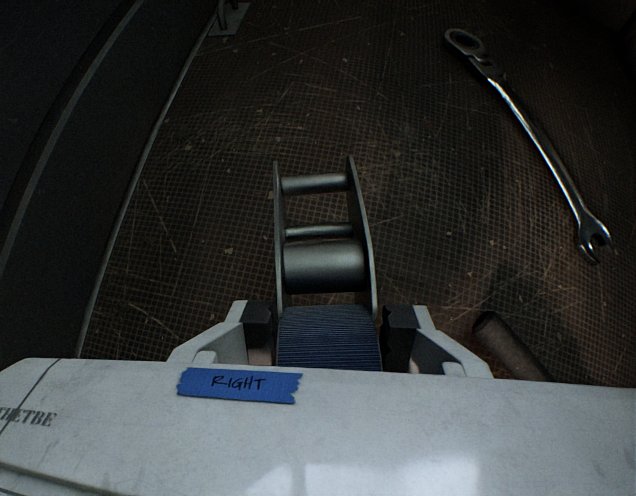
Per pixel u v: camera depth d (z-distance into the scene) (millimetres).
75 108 186
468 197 216
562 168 186
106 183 248
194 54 277
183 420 69
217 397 73
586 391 55
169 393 76
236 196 256
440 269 221
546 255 200
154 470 61
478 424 56
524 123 193
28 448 70
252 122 257
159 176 273
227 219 257
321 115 244
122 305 271
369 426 61
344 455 57
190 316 259
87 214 241
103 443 68
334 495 52
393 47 230
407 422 60
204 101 268
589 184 186
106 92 204
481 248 213
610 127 173
